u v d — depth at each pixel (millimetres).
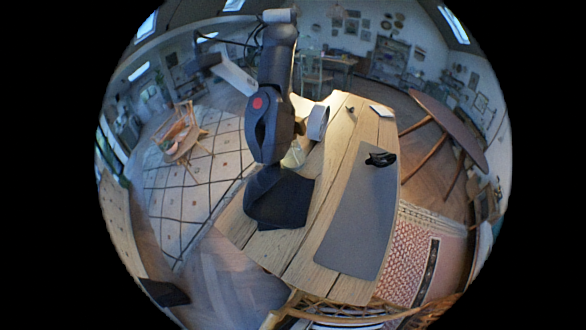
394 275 508
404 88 3182
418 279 399
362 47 3116
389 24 1893
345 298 148
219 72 119
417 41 1757
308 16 2876
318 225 270
